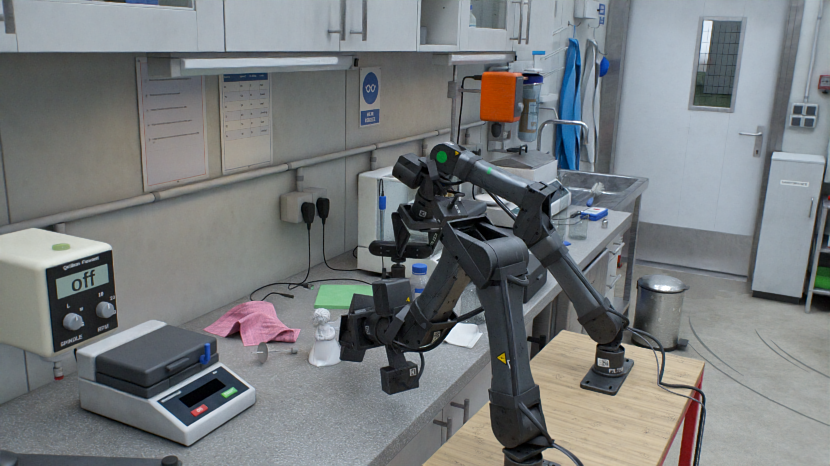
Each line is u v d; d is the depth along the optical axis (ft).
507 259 3.697
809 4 15.542
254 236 6.713
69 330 3.096
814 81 15.800
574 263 5.231
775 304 15.811
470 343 5.791
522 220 5.156
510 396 3.683
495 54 8.883
